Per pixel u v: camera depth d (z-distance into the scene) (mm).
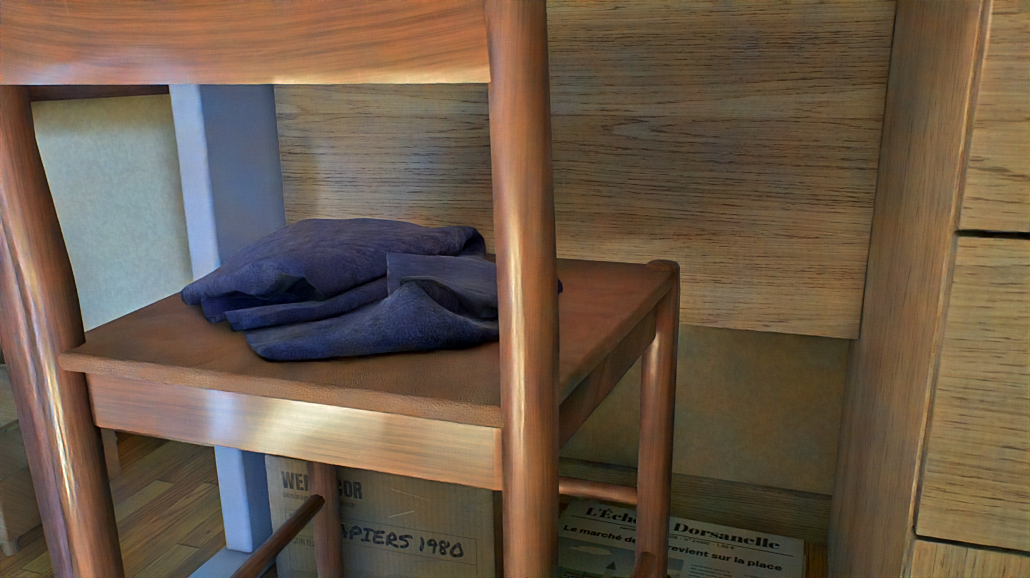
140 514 1229
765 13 818
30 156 514
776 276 884
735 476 1153
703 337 1113
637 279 717
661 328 759
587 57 885
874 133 816
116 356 541
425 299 529
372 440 503
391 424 496
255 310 574
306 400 495
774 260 880
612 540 1074
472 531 961
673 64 859
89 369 545
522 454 452
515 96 386
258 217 1010
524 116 389
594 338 566
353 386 486
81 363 546
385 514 990
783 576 995
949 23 486
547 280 423
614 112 892
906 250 583
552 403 448
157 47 426
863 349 823
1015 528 447
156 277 1390
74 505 581
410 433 493
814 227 858
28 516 1117
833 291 869
